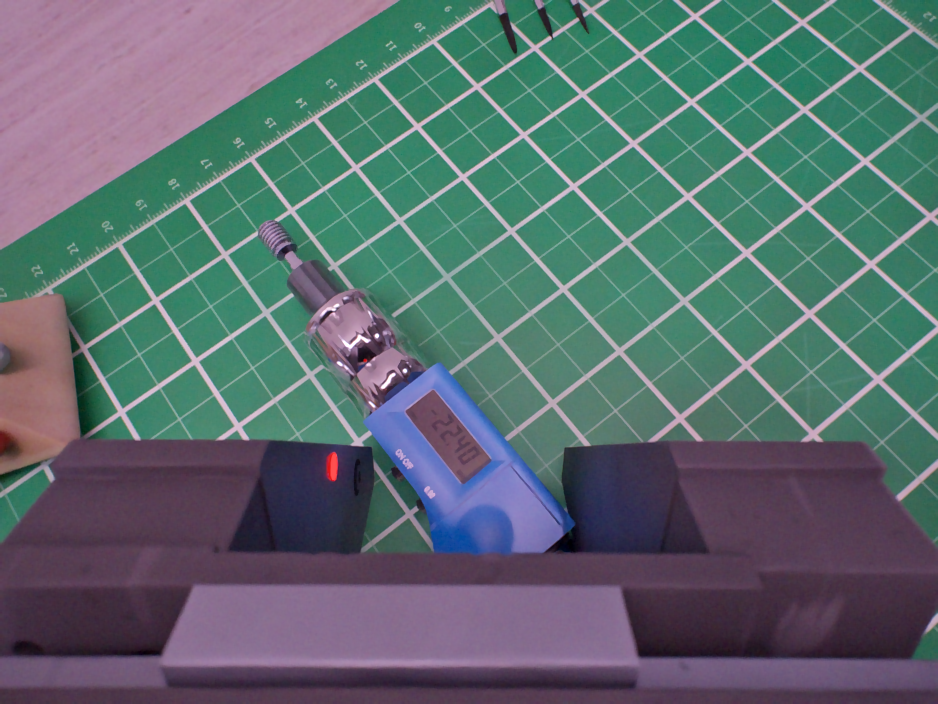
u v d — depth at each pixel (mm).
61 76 238
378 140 219
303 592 60
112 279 208
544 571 63
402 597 60
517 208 208
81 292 207
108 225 214
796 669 60
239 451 81
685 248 200
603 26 229
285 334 198
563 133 216
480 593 60
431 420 160
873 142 208
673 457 80
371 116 222
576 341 193
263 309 201
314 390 192
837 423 181
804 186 205
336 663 54
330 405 190
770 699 52
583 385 188
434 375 162
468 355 193
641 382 188
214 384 195
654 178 208
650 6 230
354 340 169
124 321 203
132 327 202
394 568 63
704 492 77
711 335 191
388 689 52
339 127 221
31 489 187
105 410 194
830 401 183
